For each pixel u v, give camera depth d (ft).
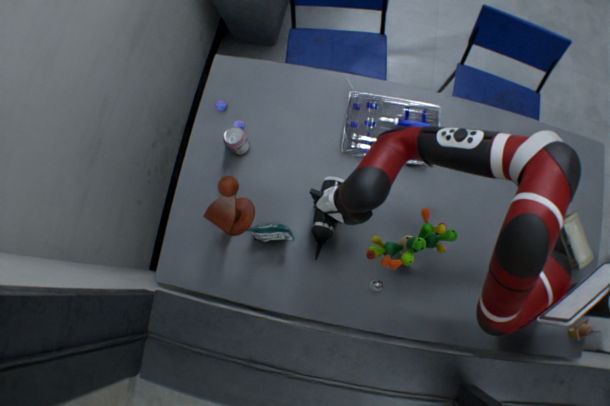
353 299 4.281
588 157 4.272
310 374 3.303
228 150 4.659
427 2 7.409
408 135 3.030
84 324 2.435
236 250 4.469
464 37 7.221
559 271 2.949
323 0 5.319
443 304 4.185
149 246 6.545
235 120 4.712
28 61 3.047
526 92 5.410
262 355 3.363
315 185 4.511
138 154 5.614
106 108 4.565
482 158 2.522
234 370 3.359
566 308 2.587
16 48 2.844
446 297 4.194
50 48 3.292
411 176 4.438
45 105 3.465
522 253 2.041
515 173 2.322
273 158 4.599
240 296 4.385
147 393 6.638
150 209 6.345
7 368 1.651
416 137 2.971
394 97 4.600
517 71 7.023
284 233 4.026
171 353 3.425
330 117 4.622
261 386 3.318
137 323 3.263
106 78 4.399
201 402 6.545
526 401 3.063
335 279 4.331
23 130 3.231
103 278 3.870
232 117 4.721
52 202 3.904
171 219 4.587
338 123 4.603
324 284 4.333
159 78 5.690
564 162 2.047
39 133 3.476
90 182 4.571
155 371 3.408
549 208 1.967
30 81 3.154
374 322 4.222
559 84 6.908
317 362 3.316
